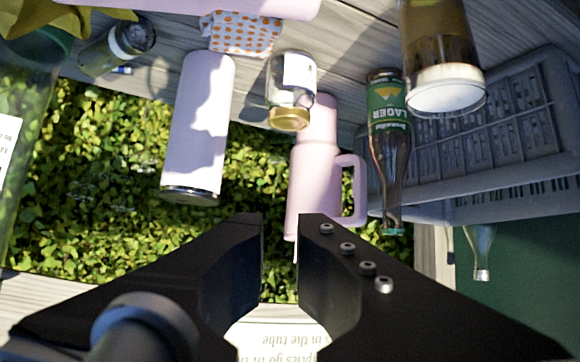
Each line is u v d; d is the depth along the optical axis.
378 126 0.461
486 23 0.373
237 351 0.053
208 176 0.442
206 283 0.082
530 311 0.647
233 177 1.708
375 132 0.462
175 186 0.430
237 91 0.623
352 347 0.052
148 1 0.288
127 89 0.668
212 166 0.449
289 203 0.527
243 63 0.535
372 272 0.076
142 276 0.079
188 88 0.486
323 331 0.567
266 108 0.672
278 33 0.425
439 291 0.066
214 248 0.096
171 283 0.076
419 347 0.050
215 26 0.438
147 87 0.650
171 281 0.077
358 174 0.490
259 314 0.542
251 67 0.543
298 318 0.561
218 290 0.089
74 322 0.060
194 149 0.447
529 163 0.366
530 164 0.364
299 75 0.460
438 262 0.736
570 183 0.515
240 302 0.100
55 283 0.456
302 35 0.453
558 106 0.348
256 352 0.518
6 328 0.413
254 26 0.424
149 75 0.605
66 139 1.402
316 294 0.097
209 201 0.446
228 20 0.407
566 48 0.382
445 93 0.303
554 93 0.356
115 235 1.347
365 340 0.054
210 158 0.450
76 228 1.252
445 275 0.732
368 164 0.647
